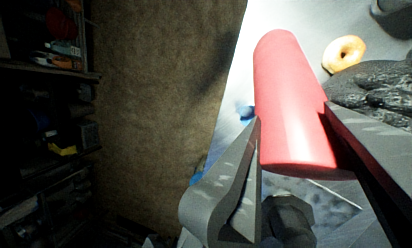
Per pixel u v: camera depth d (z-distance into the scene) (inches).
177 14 45.25
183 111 54.90
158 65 51.73
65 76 59.15
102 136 68.92
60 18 46.81
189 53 47.96
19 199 47.85
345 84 10.34
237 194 2.02
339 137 2.04
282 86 3.22
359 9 11.01
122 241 87.76
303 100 2.74
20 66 35.72
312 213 16.12
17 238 59.66
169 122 57.83
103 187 80.67
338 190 15.58
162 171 66.65
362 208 15.56
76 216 71.94
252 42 13.31
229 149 2.66
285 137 2.49
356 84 9.60
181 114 55.48
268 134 2.86
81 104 59.50
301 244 13.35
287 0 11.84
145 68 53.25
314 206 16.18
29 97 45.02
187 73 50.14
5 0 41.09
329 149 2.07
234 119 15.92
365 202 15.29
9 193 53.30
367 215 15.66
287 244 14.05
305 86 2.97
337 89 10.72
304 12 11.81
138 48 51.57
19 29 45.09
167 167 65.21
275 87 3.36
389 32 11.00
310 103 2.66
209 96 50.77
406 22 10.63
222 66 46.76
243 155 2.33
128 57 53.52
